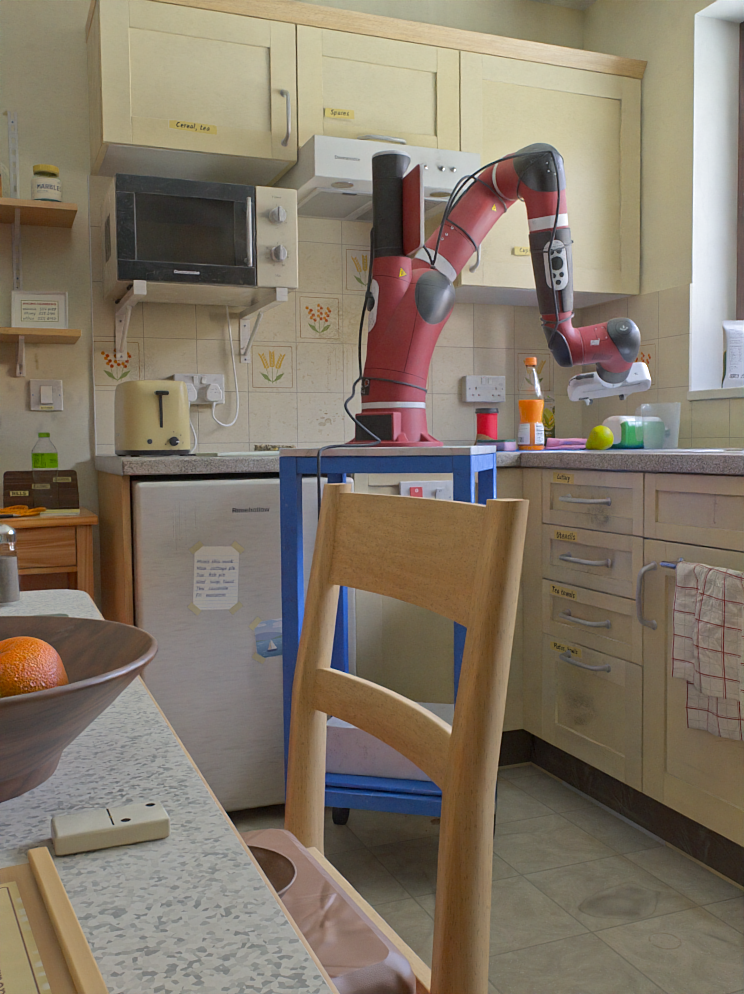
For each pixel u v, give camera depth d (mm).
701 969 1616
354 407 2947
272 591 2237
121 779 481
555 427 3221
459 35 2652
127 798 455
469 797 766
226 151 2446
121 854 393
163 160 2493
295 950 317
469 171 2566
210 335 2769
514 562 773
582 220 2863
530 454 2439
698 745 1916
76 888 363
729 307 2791
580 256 2867
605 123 2876
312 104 2524
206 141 2426
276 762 2262
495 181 2171
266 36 2470
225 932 330
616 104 2887
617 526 2131
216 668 2196
